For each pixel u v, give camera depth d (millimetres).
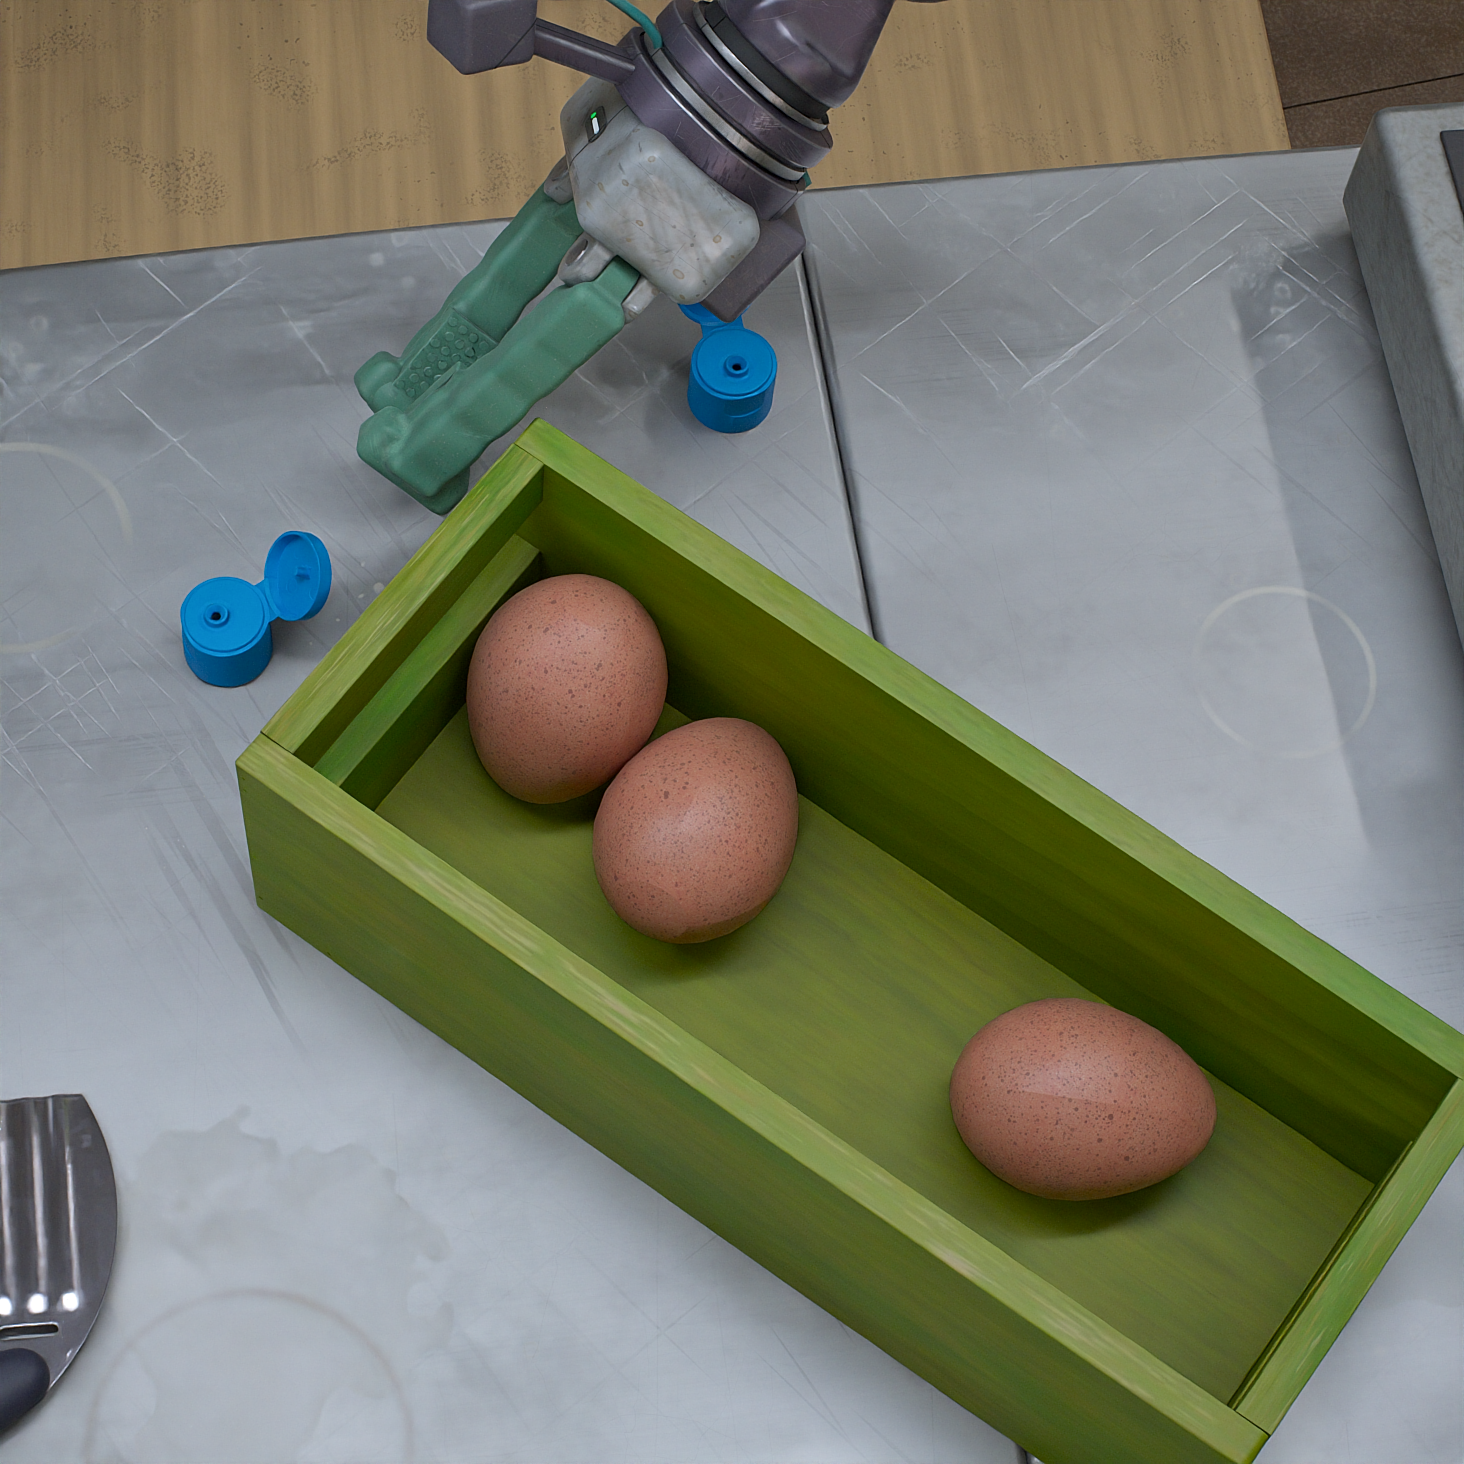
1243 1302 1050
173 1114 1062
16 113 1432
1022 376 1190
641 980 1081
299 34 1457
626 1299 1047
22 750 1108
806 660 1034
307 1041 1074
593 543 1063
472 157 1436
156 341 1174
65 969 1079
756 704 1080
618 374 1180
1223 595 1160
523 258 1087
